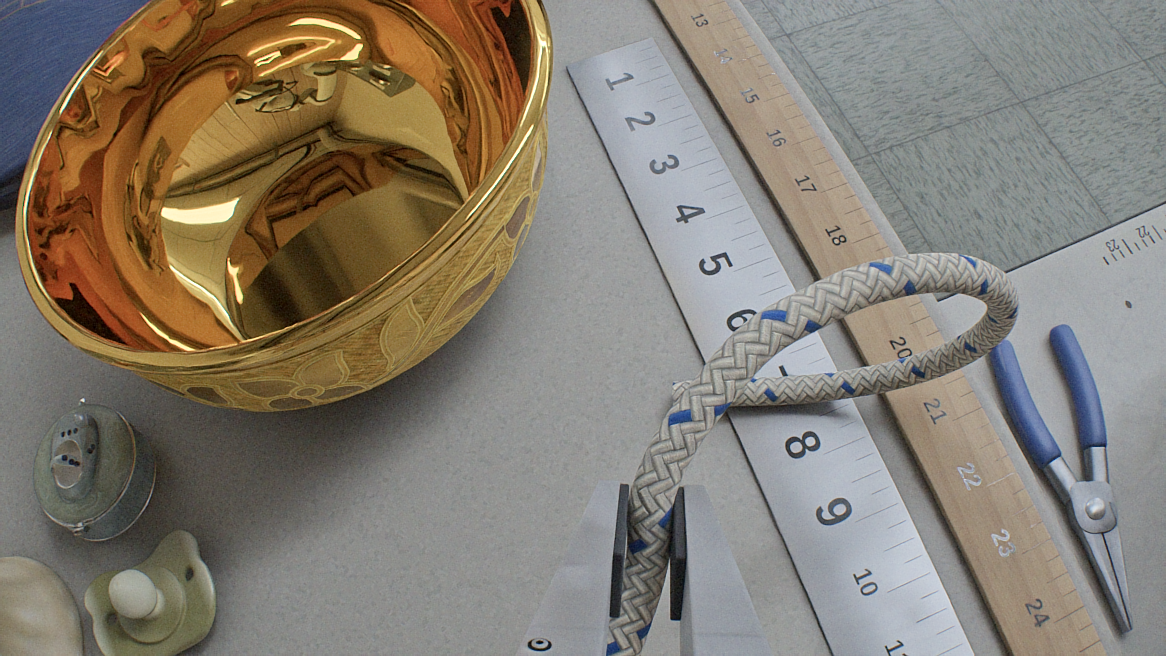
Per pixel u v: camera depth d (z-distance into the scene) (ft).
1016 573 0.885
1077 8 5.214
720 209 1.187
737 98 1.264
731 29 1.335
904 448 0.995
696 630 0.471
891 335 1.049
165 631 0.975
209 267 1.241
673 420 0.635
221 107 1.284
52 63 1.394
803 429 1.021
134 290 1.147
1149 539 1.302
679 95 1.296
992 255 4.437
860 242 1.118
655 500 0.632
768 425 1.030
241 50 1.264
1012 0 5.315
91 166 1.131
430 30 1.245
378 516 1.054
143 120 1.205
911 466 0.984
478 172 1.237
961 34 5.219
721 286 1.130
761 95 1.261
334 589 1.016
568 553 0.557
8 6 1.483
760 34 1.346
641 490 0.635
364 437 1.109
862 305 0.656
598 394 1.091
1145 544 1.300
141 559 1.067
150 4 1.142
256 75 1.291
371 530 1.047
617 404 1.080
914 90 5.046
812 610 0.924
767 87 1.267
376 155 1.303
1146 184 4.491
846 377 0.996
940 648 0.871
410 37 1.266
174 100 1.235
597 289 1.163
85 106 1.108
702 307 1.119
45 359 1.256
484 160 1.233
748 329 0.639
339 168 1.303
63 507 1.038
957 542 0.922
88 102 1.111
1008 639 0.852
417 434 1.100
